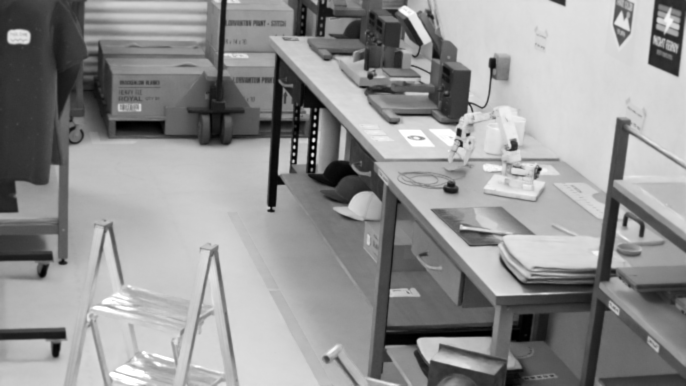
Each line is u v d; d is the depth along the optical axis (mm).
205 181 7292
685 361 3244
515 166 4575
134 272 6012
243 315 5659
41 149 4913
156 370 4496
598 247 3985
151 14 8870
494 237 4137
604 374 4701
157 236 6457
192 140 7997
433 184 4605
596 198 4592
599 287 3695
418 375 4768
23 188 6340
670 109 4227
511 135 4577
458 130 4710
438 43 5432
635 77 4448
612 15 4595
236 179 7363
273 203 6885
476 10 5834
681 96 4158
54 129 5083
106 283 5870
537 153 5056
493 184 4591
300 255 6360
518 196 4521
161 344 5333
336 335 5539
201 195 7069
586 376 3780
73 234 6399
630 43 4473
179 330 4154
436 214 4305
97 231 4278
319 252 6415
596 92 4731
